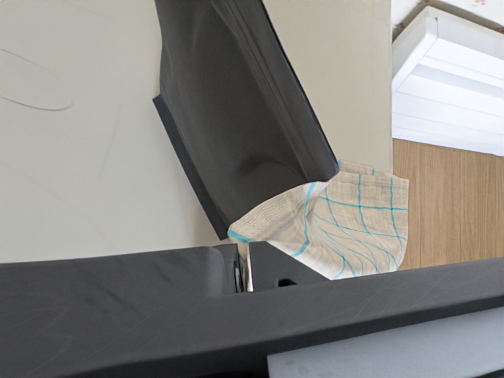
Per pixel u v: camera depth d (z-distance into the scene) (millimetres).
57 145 255
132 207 277
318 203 325
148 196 283
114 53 271
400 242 368
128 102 274
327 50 358
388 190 388
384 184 386
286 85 119
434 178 1318
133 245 278
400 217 389
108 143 268
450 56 604
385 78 390
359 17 375
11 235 247
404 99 724
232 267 58
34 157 251
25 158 250
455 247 1366
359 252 250
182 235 297
